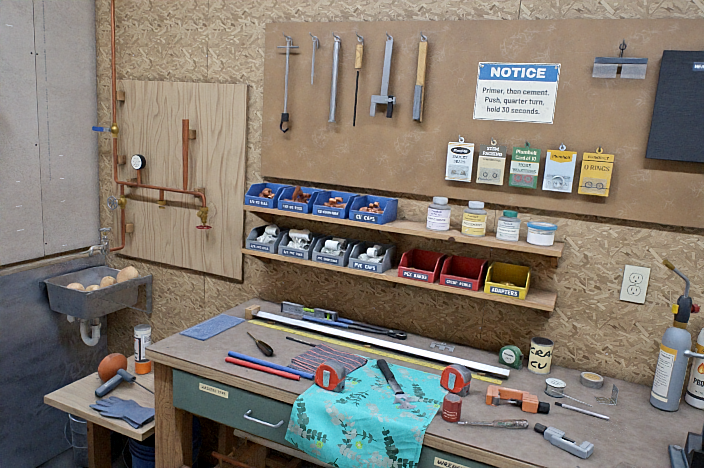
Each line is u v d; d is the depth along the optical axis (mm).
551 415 1475
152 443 2465
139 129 2376
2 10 2041
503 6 1701
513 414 1467
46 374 2411
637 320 1682
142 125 2365
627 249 1663
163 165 2351
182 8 2206
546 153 1697
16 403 2295
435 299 1948
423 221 1921
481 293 1706
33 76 2191
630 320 1690
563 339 1784
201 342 1792
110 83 2405
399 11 1840
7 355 2228
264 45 2075
